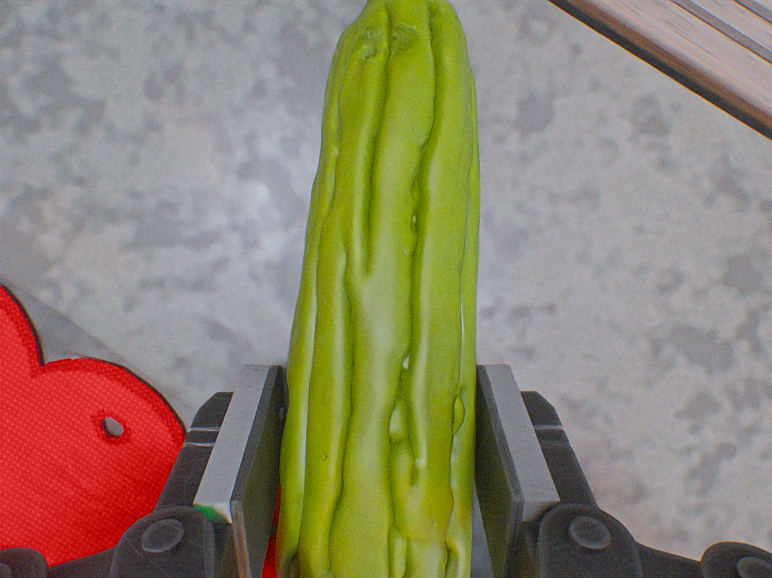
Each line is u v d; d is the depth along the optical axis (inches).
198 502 3.17
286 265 5.27
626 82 5.38
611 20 5.54
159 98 5.23
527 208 5.35
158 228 5.23
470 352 4.13
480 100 5.33
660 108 5.39
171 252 5.23
